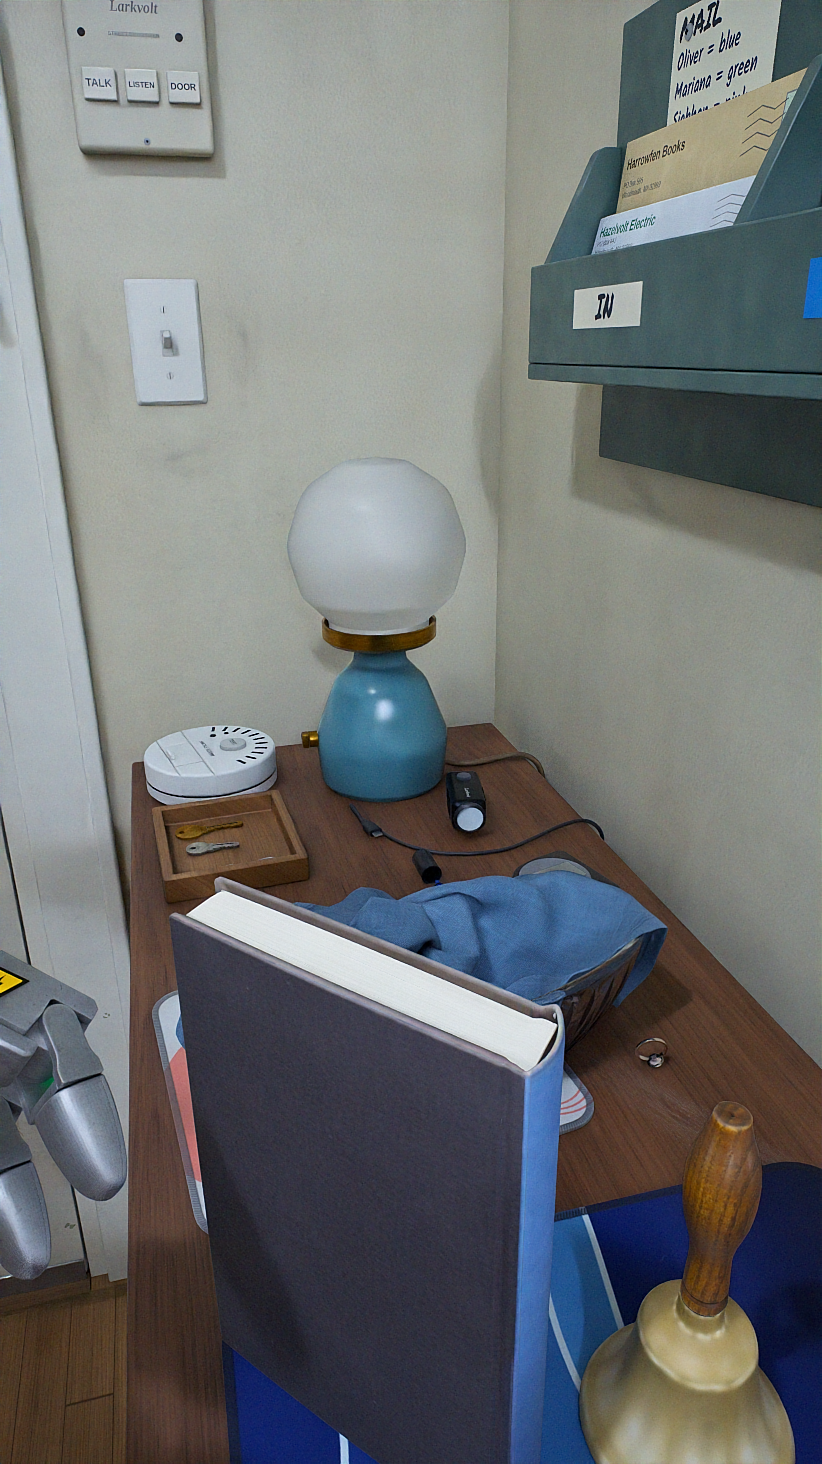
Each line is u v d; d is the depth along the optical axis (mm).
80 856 1099
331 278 963
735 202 562
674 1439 352
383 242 964
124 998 1172
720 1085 563
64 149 869
